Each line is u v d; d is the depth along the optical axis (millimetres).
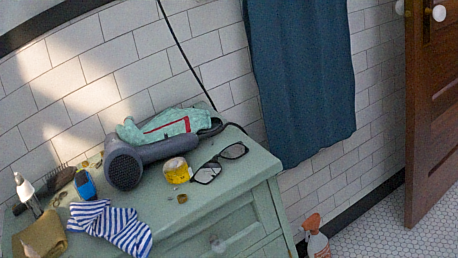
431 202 1598
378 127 1490
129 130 607
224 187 578
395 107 1529
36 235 416
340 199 1472
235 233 639
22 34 448
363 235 1522
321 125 1126
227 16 856
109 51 650
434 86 1294
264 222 676
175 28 761
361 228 1559
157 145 612
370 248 1457
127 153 545
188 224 529
